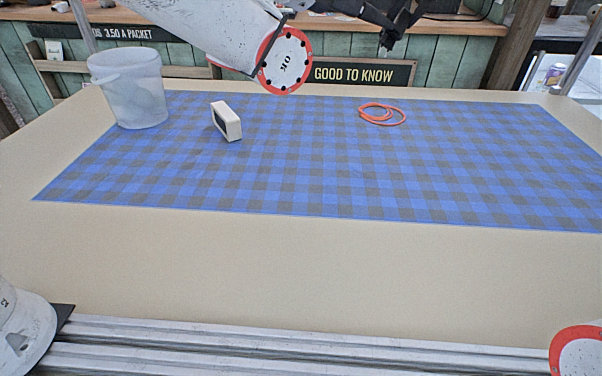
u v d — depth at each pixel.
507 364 0.433
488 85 1.372
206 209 0.711
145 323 0.474
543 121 1.059
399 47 1.348
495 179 0.807
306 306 0.531
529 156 0.892
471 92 1.247
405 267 0.594
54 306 0.487
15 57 1.545
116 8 1.467
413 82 1.438
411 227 0.675
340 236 0.653
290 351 0.448
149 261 0.599
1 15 1.394
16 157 0.866
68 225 0.670
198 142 0.934
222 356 0.438
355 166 0.846
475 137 0.972
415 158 0.879
